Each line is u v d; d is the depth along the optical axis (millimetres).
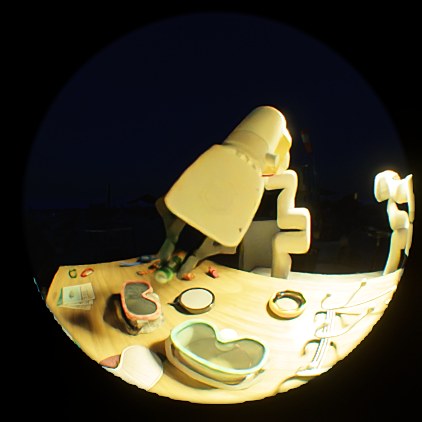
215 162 134
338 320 74
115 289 230
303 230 415
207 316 207
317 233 1615
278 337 116
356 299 87
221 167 134
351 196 3210
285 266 429
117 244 2470
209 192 131
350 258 1079
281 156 184
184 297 260
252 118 149
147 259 472
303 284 273
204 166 131
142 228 5394
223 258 2242
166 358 71
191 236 4152
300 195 2219
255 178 145
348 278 309
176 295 282
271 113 148
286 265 429
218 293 304
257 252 1197
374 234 364
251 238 1205
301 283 282
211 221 129
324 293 191
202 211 127
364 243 1301
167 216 137
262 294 278
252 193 142
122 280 291
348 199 6014
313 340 67
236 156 141
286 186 506
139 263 449
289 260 437
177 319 187
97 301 141
